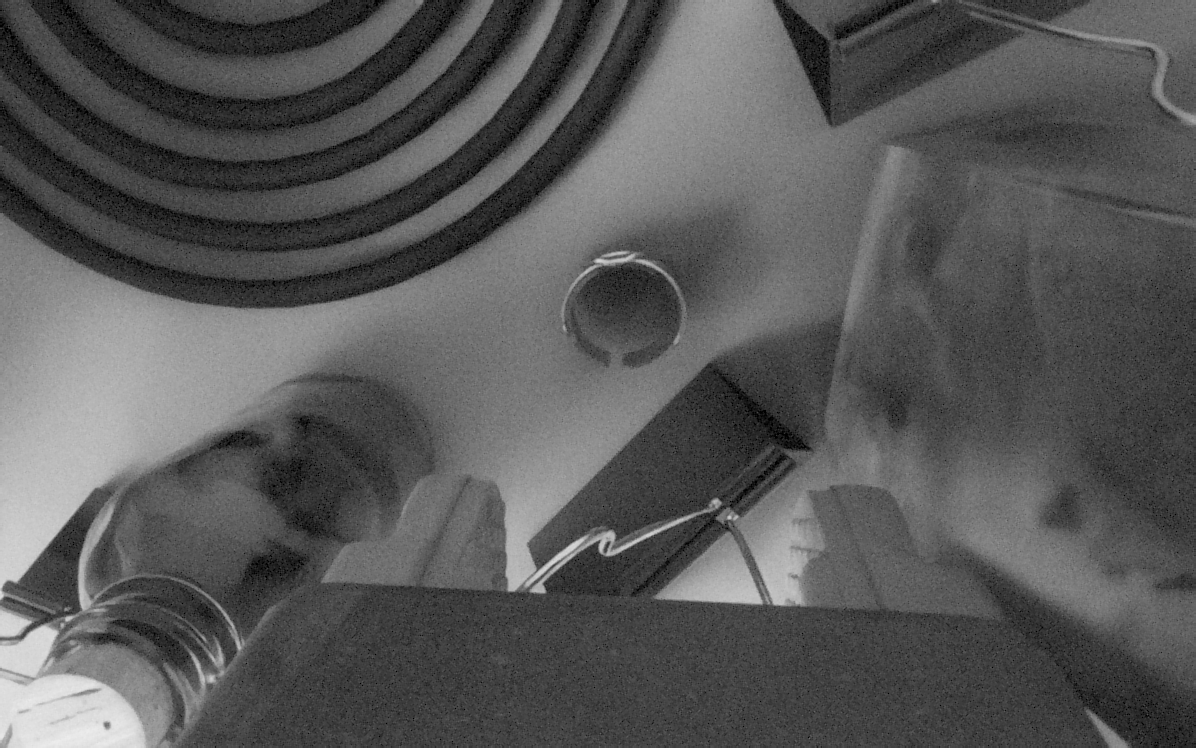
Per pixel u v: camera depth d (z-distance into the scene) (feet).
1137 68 0.505
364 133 0.570
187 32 0.566
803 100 0.537
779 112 0.540
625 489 0.584
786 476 0.495
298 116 0.570
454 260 0.596
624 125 0.556
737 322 0.578
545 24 0.548
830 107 0.533
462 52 0.546
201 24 0.564
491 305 0.601
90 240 0.623
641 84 0.548
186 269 0.628
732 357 0.585
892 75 0.495
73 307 0.650
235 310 0.631
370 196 0.594
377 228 0.584
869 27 0.429
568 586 0.582
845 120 0.526
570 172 0.569
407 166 0.585
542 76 0.539
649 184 0.564
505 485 0.635
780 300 0.570
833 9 0.460
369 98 0.577
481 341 0.609
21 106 0.615
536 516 0.637
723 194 0.558
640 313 0.586
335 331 0.623
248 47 0.564
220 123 0.581
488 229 0.572
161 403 0.660
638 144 0.558
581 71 0.552
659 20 0.537
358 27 0.566
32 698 0.335
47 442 0.685
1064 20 0.504
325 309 0.620
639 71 0.547
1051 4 0.482
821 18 0.460
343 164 0.574
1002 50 0.513
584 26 0.533
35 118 0.616
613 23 0.542
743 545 0.491
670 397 0.599
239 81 0.587
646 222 0.570
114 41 0.593
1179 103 0.506
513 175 0.565
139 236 0.627
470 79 0.549
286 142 0.593
